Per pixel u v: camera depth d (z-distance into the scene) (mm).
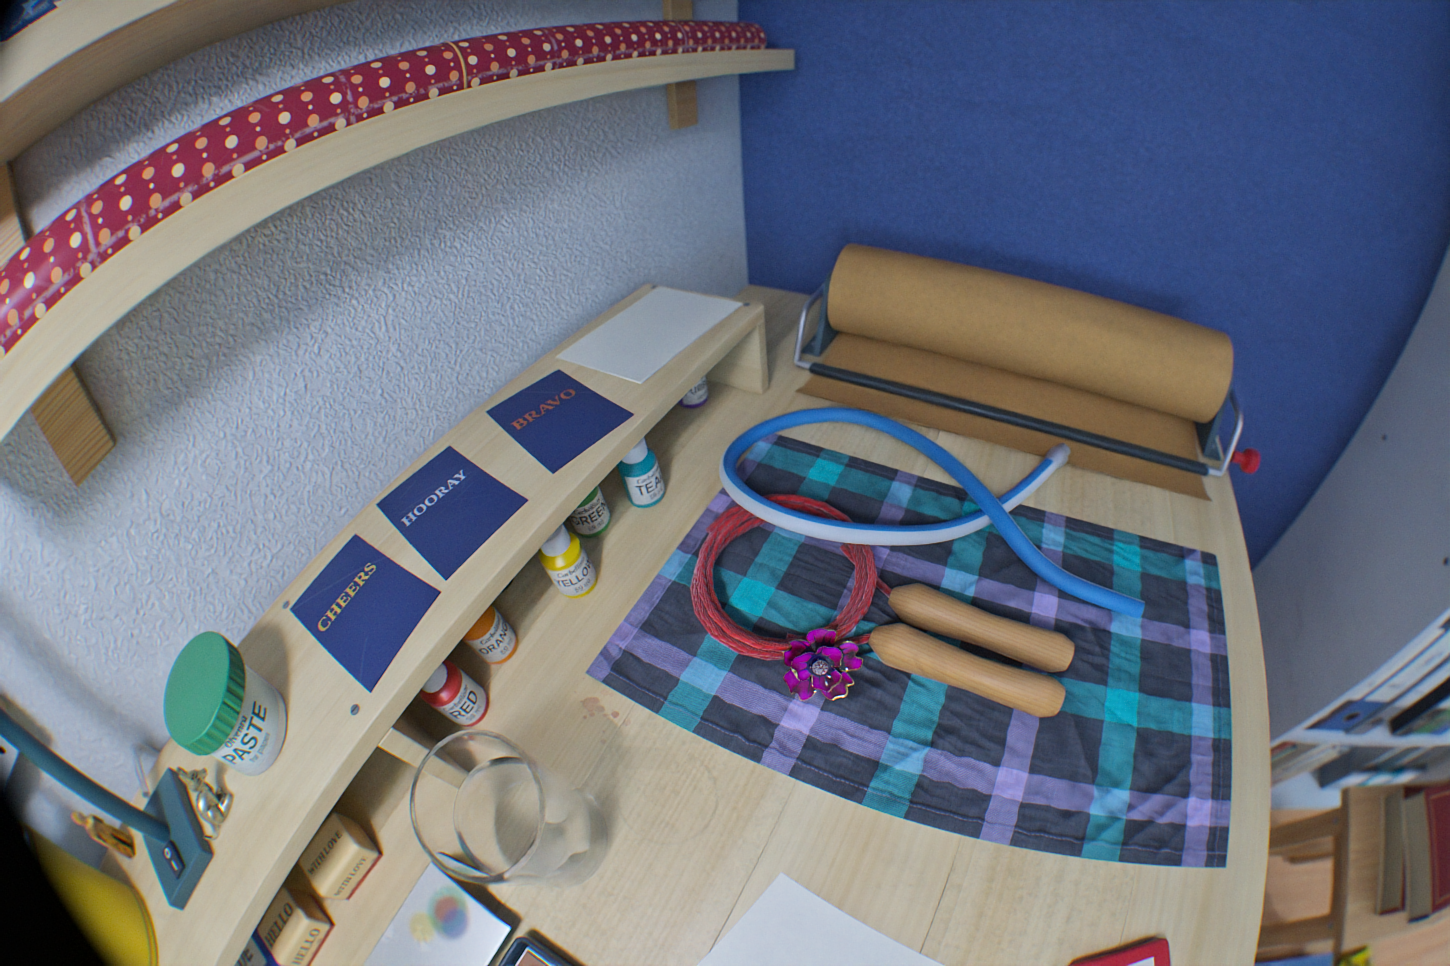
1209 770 229
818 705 290
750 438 463
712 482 441
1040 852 210
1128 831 210
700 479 444
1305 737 456
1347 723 427
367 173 228
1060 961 154
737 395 540
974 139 541
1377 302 411
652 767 251
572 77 261
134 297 67
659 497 417
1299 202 410
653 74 326
